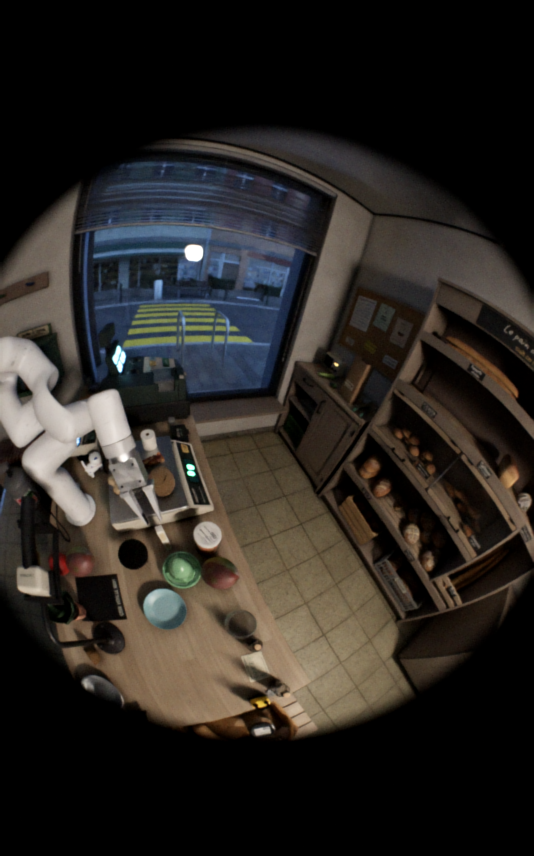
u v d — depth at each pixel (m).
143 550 0.446
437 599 0.735
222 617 0.411
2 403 0.243
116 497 0.500
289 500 1.804
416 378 1.134
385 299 1.249
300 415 2.403
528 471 0.476
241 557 0.558
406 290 1.070
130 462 0.382
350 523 1.556
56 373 0.318
